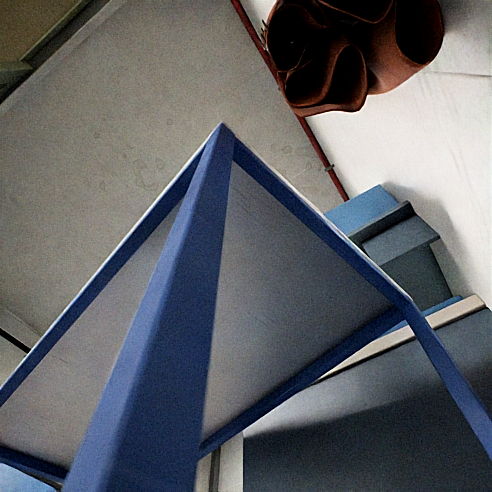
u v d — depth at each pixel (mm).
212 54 3273
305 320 633
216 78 3378
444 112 520
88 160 3745
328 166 3378
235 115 3558
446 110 511
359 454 624
